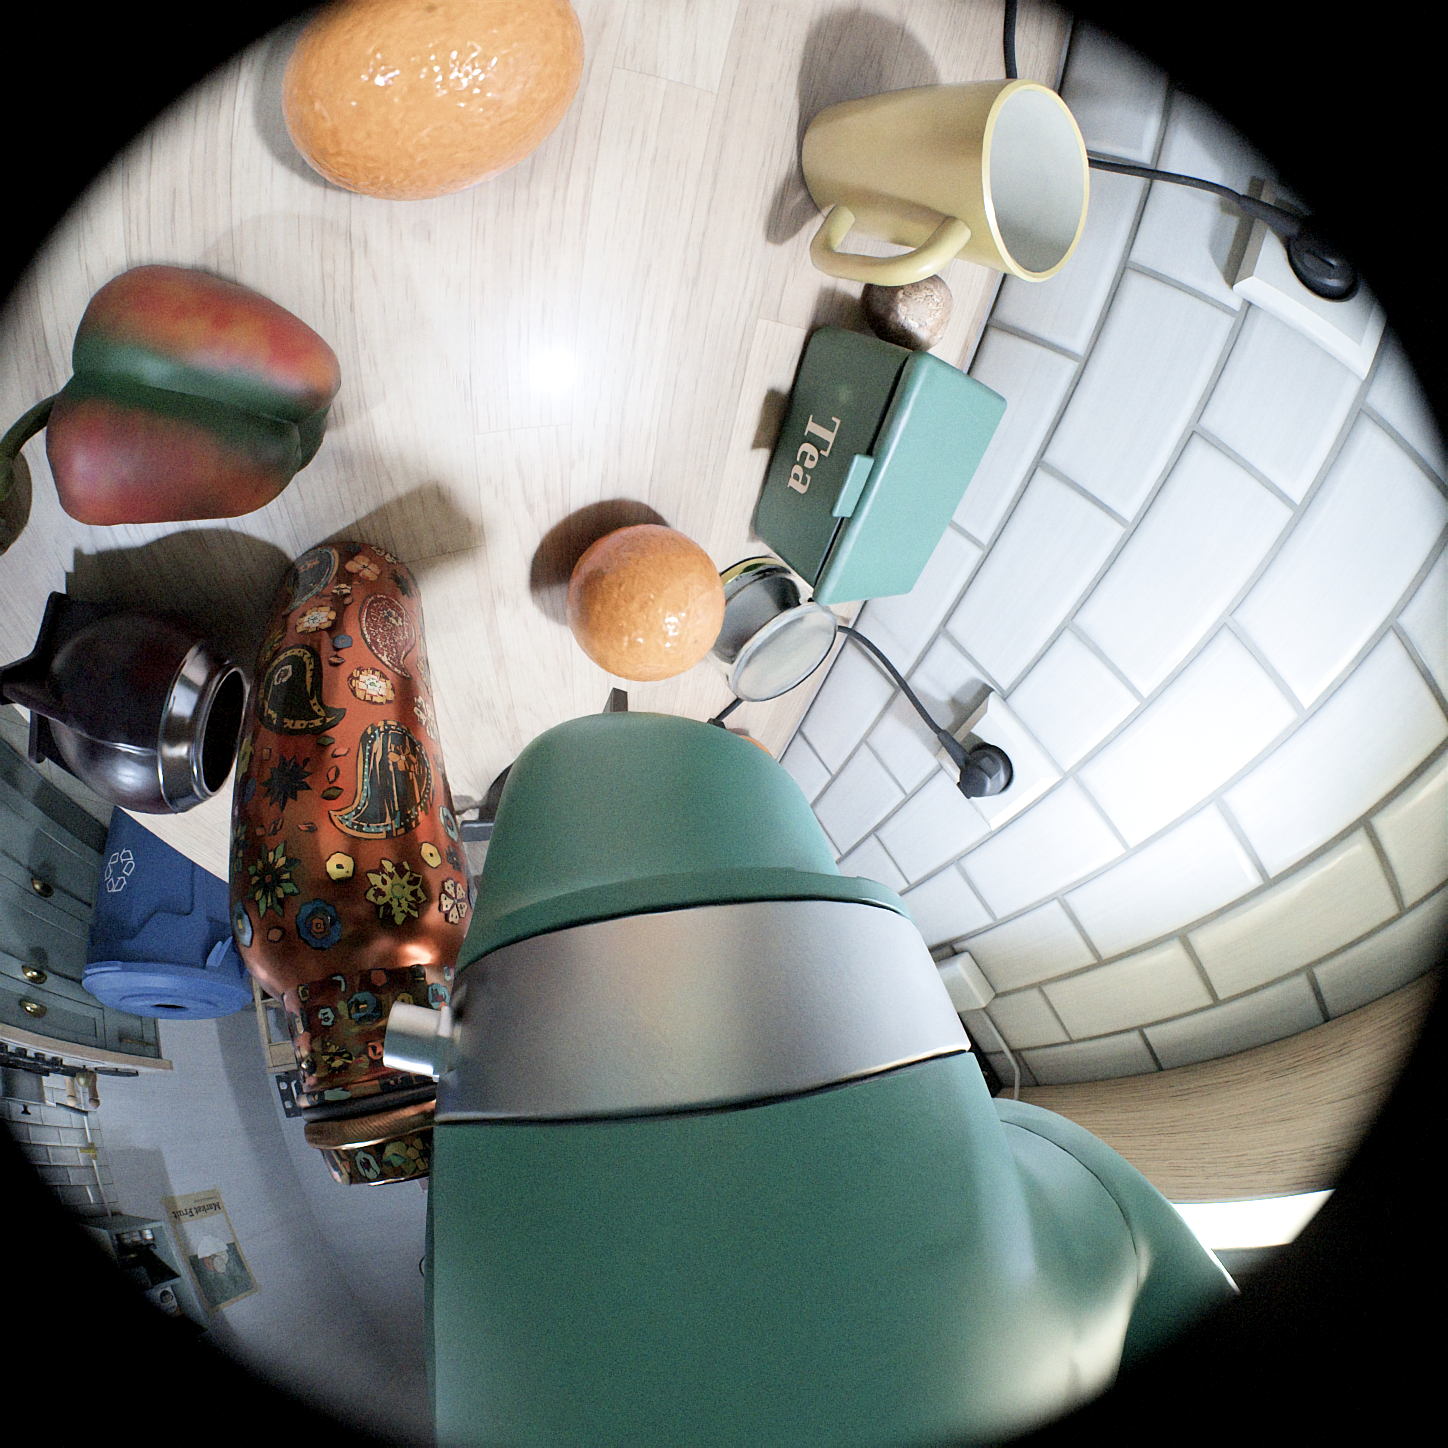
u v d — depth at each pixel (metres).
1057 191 0.060
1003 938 0.317
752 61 0.051
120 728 0.073
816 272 0.144
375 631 0.130
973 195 0.061
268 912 0.064
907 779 0.396
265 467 0.075
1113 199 0.071
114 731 0.071
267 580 0.138
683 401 0.179
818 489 0.203
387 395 0.118
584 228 0.101
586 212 0.096
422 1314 0.702
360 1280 0.730
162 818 0.167
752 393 0.189
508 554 0.200
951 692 0.329
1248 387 0.073
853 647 0.417
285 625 0.114
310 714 0.096
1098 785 0.227
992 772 0.272
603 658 0.198
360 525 0.149
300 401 0.073
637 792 0.070
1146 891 0.195
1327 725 0.079
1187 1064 0.140
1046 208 0.070
